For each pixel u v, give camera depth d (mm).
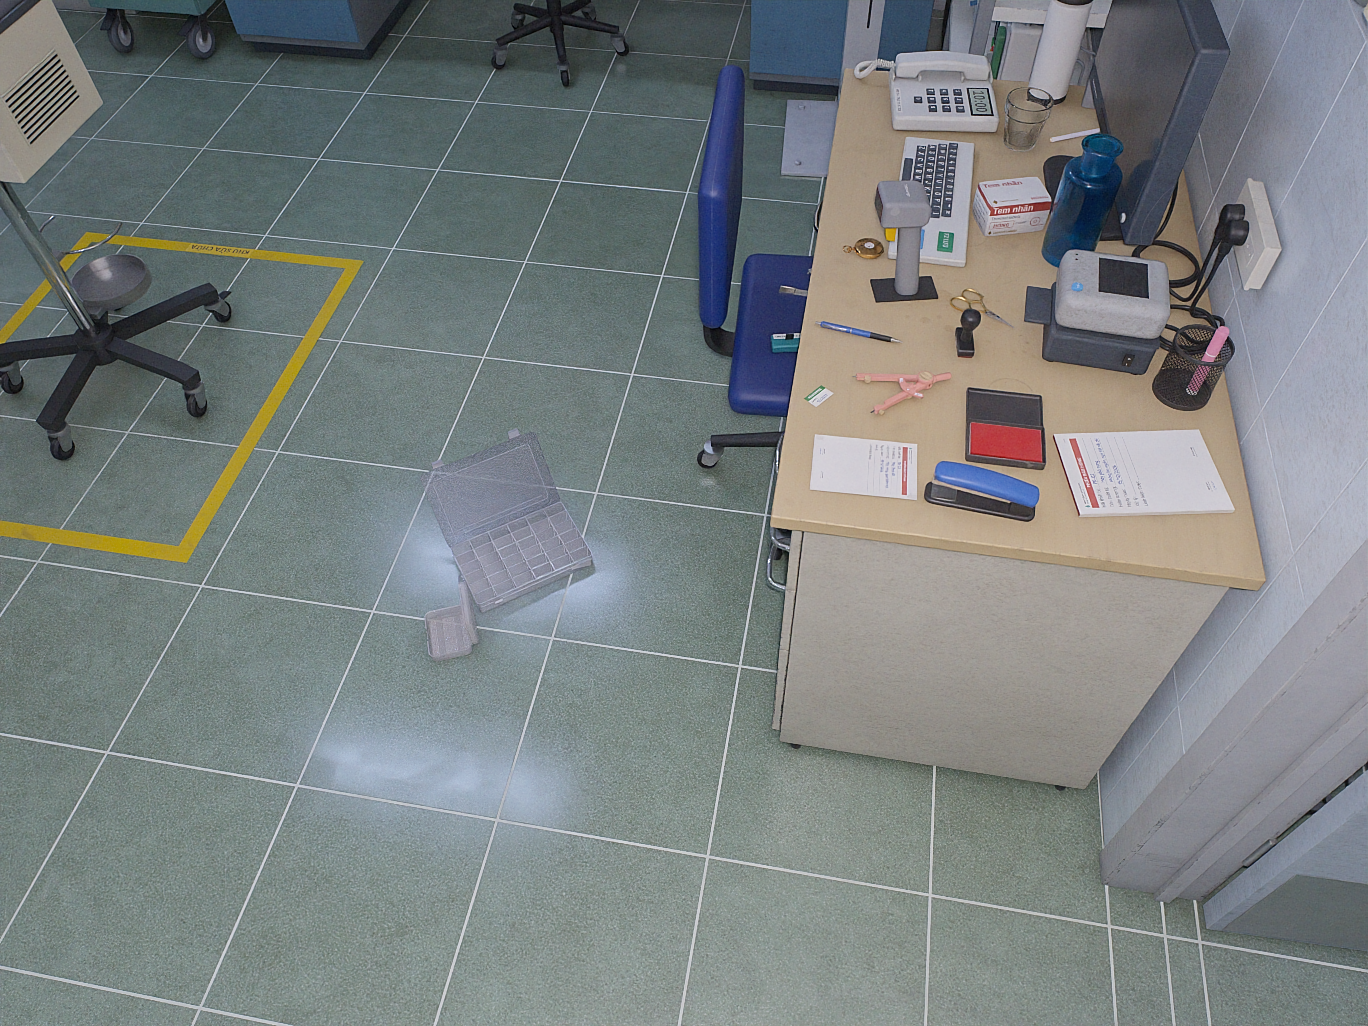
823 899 1805
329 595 2226
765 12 3195
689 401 2566
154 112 3453
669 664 2103
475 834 1890
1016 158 1910
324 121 3397
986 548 1371
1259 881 1587
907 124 1954
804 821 1893
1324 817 1422
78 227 3064
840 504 1411
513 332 2737
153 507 2388
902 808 1905
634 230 3001
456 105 3442
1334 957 1729
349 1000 1719
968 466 1372
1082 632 1508
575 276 2876
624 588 2221
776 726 1928
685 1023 1686
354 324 2770
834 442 1481
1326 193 1311
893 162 1910
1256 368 1458
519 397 2586
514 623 2172
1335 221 1277
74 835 1905
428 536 2320
